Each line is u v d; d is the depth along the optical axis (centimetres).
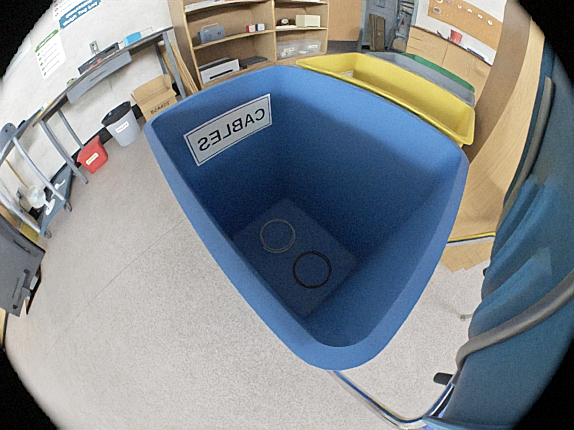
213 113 34.4
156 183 88.6
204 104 31.6
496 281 12.4
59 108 61.3
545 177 5.9
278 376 44.9
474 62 89.3
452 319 47.8
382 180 36.2
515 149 20.2
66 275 57.5
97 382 30.8
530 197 9.2
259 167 55.1
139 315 53.3
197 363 46.1
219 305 57.6
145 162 99.6
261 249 64.5
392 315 10.4
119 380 35.7
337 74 32.4
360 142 35.0
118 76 96.9
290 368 46.4
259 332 52.9
